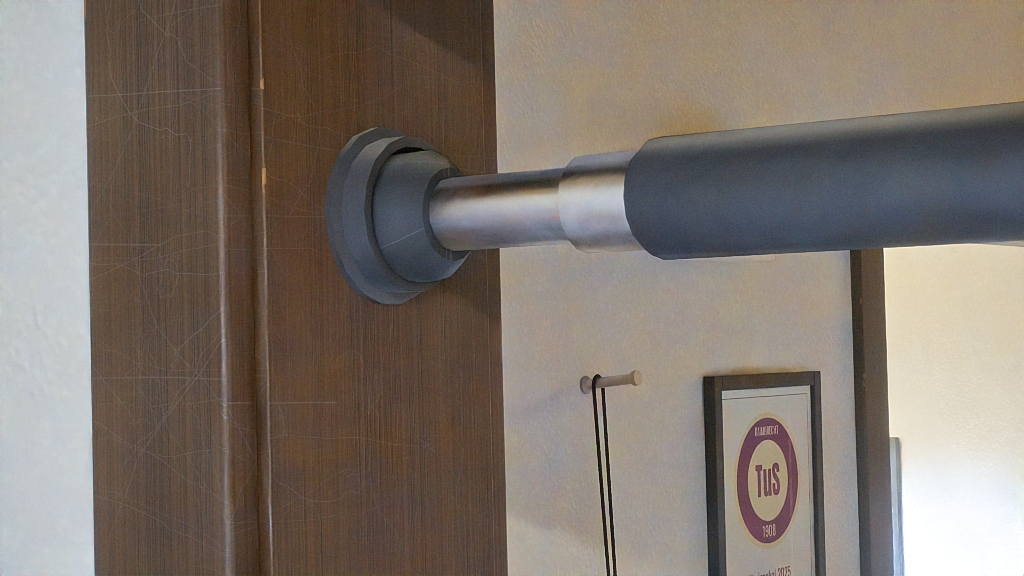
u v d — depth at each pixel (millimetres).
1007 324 3465
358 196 675
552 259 1919
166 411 659
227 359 644
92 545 701
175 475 656
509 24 1878
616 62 2023
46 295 716
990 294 3484
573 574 1926
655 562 2044
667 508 2067
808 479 2295
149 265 664
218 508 644
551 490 1903
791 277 2301
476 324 743
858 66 2460
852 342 2417
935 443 3541
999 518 3470
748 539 2180
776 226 594
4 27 731
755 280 2233
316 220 674
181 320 655
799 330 2311
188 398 653
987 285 3487
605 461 1978
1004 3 2835
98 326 678
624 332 2015
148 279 664
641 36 2063
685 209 609
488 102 762
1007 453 3463
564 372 1928
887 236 579
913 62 2587
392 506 700
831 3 2408
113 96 675
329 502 674
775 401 2239
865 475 2403
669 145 620
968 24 2732
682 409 2098
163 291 660
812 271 2342
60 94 713
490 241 667
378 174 682
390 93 708
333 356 679
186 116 655
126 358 670
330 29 684
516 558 1853
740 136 607
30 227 722
